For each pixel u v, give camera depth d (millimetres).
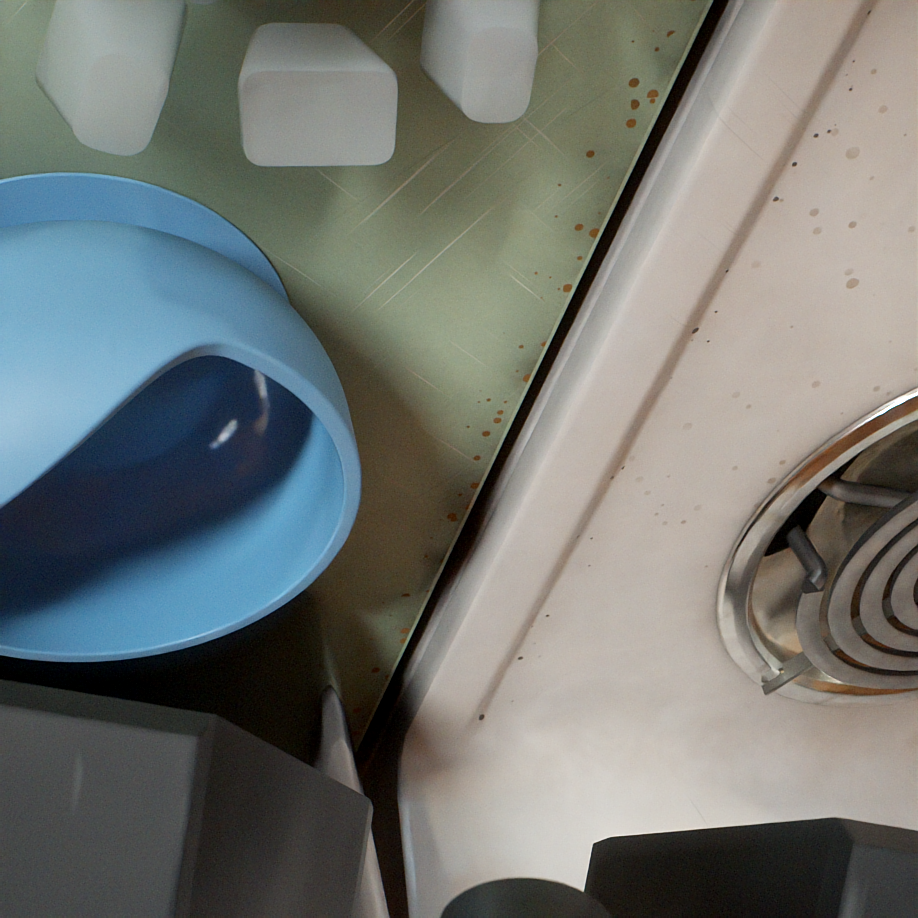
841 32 385
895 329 487
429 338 442
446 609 542
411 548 513
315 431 417
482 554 516
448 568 541
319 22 356
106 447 423
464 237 417
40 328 328
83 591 429
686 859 141
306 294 417
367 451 471
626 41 384
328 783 140
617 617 566
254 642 480
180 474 435
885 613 606
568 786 616
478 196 408
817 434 517
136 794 97
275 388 417
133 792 97
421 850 578
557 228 424
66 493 427
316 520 421
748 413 498
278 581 426
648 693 613
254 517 436
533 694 590
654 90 398
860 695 656
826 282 461
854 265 459
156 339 336
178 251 355
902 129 423
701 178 409
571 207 420
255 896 122
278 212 394
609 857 165
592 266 452
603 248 446
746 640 596
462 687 562
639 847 155
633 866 156
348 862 156
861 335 484
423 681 560
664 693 617
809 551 567
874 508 607
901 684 637
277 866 127
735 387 486
